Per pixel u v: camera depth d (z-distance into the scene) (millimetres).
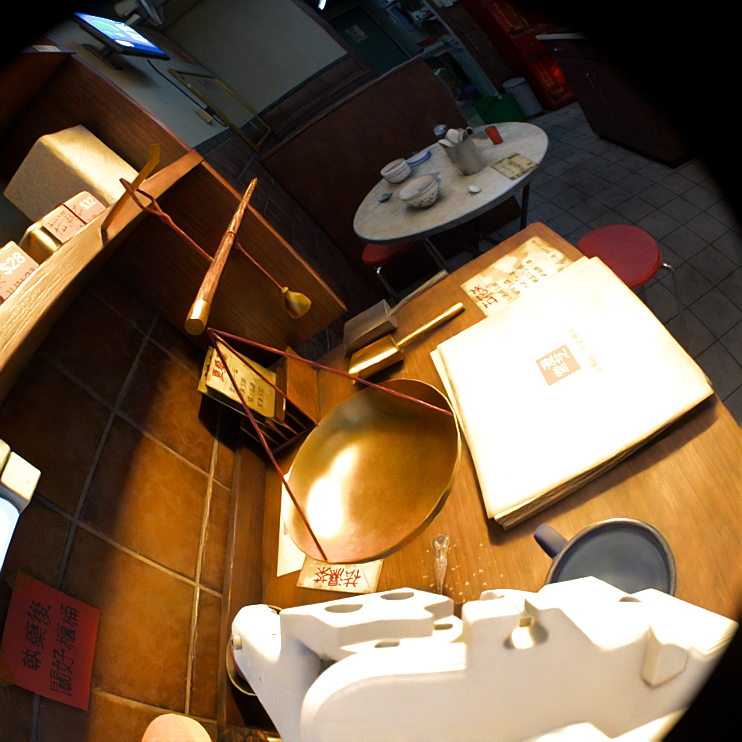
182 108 1346
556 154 2100
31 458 346
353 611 59
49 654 258
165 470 494
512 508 328
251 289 605
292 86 2782
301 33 2401
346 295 1708
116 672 305
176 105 1306
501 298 505
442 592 345
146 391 531
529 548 317
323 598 431
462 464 415
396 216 1170
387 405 343
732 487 199
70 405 416
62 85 348
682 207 1193
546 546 236
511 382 401
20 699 214
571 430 326
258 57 2557
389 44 4284
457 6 2083
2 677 209
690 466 240
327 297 619
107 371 487
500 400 399
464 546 362
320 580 445
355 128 1720
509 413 383
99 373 474
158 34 2106
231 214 524
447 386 459
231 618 433
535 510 322
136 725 284
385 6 2836
